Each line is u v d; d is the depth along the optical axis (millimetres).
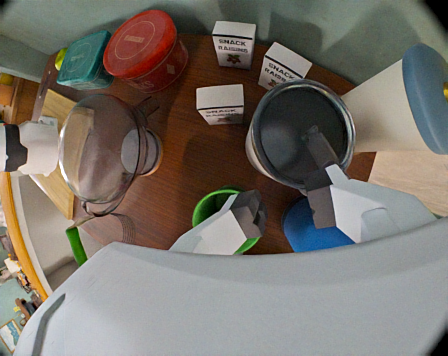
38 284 577
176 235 259
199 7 152
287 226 189
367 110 92
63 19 142
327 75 176
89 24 184
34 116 320
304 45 167
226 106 145
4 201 524
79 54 181
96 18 169
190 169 237
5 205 526
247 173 223
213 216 63
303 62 122
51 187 304
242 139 217
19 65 209
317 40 144
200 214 166
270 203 223
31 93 431
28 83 385
